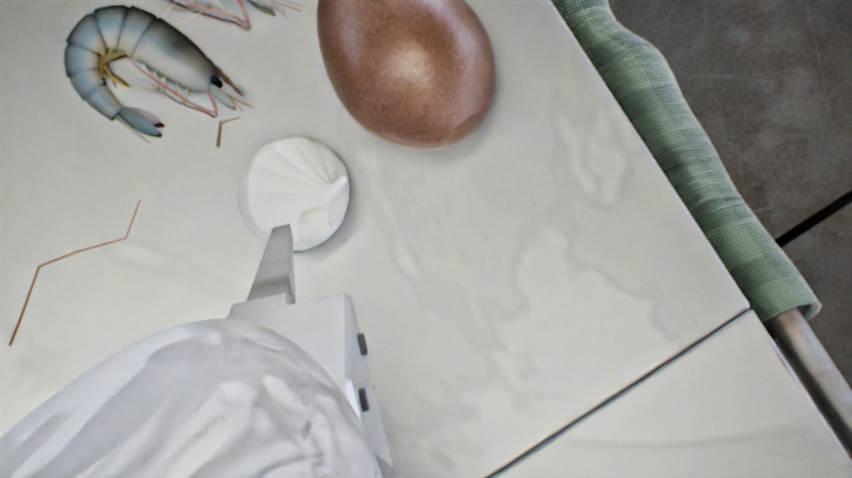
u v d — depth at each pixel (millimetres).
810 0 1747
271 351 474
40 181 859
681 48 1741
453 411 847
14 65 866
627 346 851
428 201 859
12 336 849
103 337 850
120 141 862
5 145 861
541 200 859
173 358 467
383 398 848
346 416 475
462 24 817
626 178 861
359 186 860
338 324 598
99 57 857
